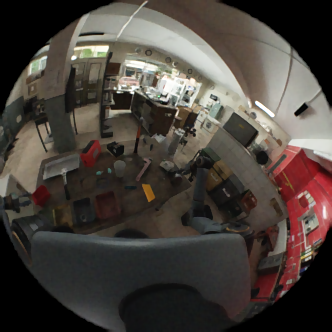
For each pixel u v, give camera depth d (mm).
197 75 4919
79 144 1652
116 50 1855
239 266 60
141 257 57
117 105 2952
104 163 680
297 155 1445
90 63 1726
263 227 1199
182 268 58
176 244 75
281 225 1374
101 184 561
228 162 1826
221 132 1795
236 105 4885
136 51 2294
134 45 1992
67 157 537
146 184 691
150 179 741
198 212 463
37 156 895
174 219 1418
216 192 1809
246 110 4456
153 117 2242
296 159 1511
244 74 1658
